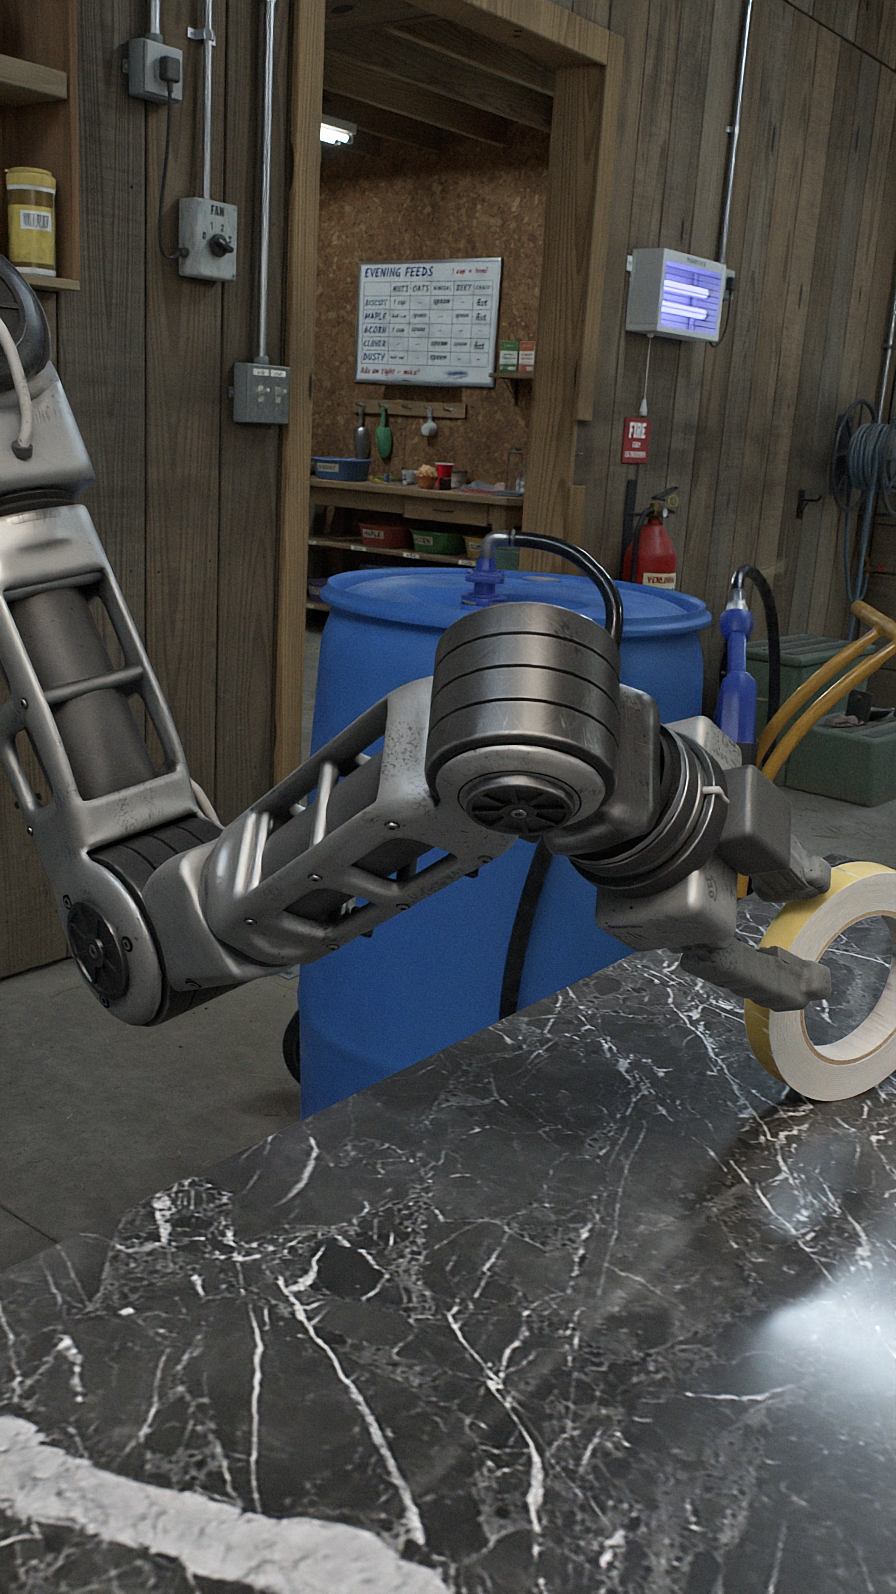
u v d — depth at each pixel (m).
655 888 0.524
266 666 3.075
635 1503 0.419
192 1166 2.080
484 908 1.619
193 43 2.568
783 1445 0.447
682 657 1.658
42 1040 2.460
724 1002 0.796
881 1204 0.593
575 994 0.795
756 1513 0.418
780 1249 0.556
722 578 4.755
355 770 0.555
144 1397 0.452
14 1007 2.586
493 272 6.667
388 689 1.610
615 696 0.476
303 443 2.990
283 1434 0.439
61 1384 0.456
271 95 2.703
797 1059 0.662
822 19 4.468
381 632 1.619
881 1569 0.400
